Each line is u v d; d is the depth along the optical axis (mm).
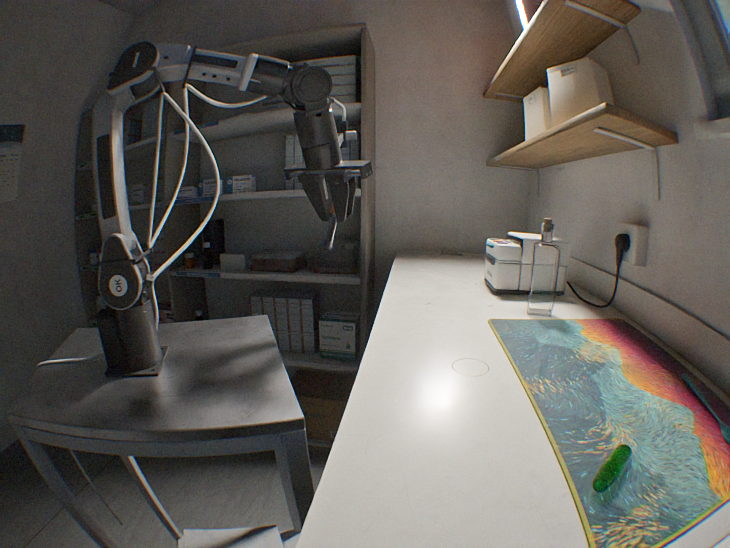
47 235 1120
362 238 1092
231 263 1258
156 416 269
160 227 426
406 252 1295
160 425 257
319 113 415
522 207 1247
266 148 1338
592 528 117
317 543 151
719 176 201
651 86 323
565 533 126
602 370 330
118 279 309
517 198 1243
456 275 899
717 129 165
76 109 1127
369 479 214
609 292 595
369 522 171
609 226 613
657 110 333
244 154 1359
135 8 1155
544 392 308
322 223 1375
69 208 1279
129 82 261
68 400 244
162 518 560
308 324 1276
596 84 430
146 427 248
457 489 196
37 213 1016
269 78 364
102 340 324
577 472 180
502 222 1277
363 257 1106
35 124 827
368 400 325
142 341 349
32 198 956
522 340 451
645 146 385
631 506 116
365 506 186
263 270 1225
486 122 1193
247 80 356
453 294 713
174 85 1074
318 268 1188
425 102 1215
